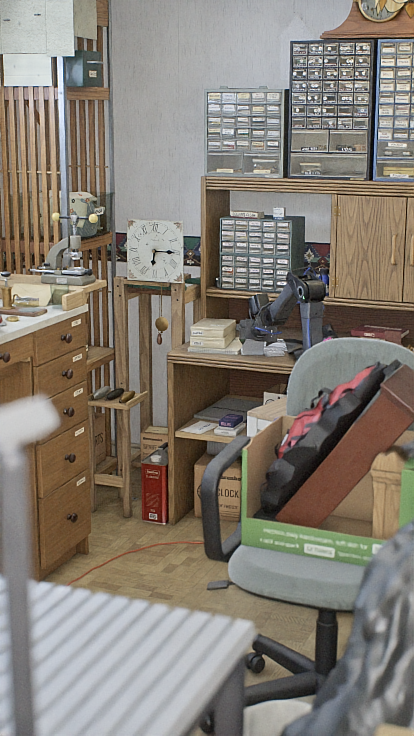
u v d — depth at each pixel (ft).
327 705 5.596
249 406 14.159
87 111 14.895
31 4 12.306
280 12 13.599
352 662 5.693
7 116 13.946
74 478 12.050
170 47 14.240
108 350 14.257
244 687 5.177
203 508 8.750
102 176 13.872
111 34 13.424
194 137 14.411
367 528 9.268
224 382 14.761
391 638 5.412
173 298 13.460
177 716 4.354
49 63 12.400
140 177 14.834
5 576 3.251
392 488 8.375
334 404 8.390
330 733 5.444
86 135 14.986
